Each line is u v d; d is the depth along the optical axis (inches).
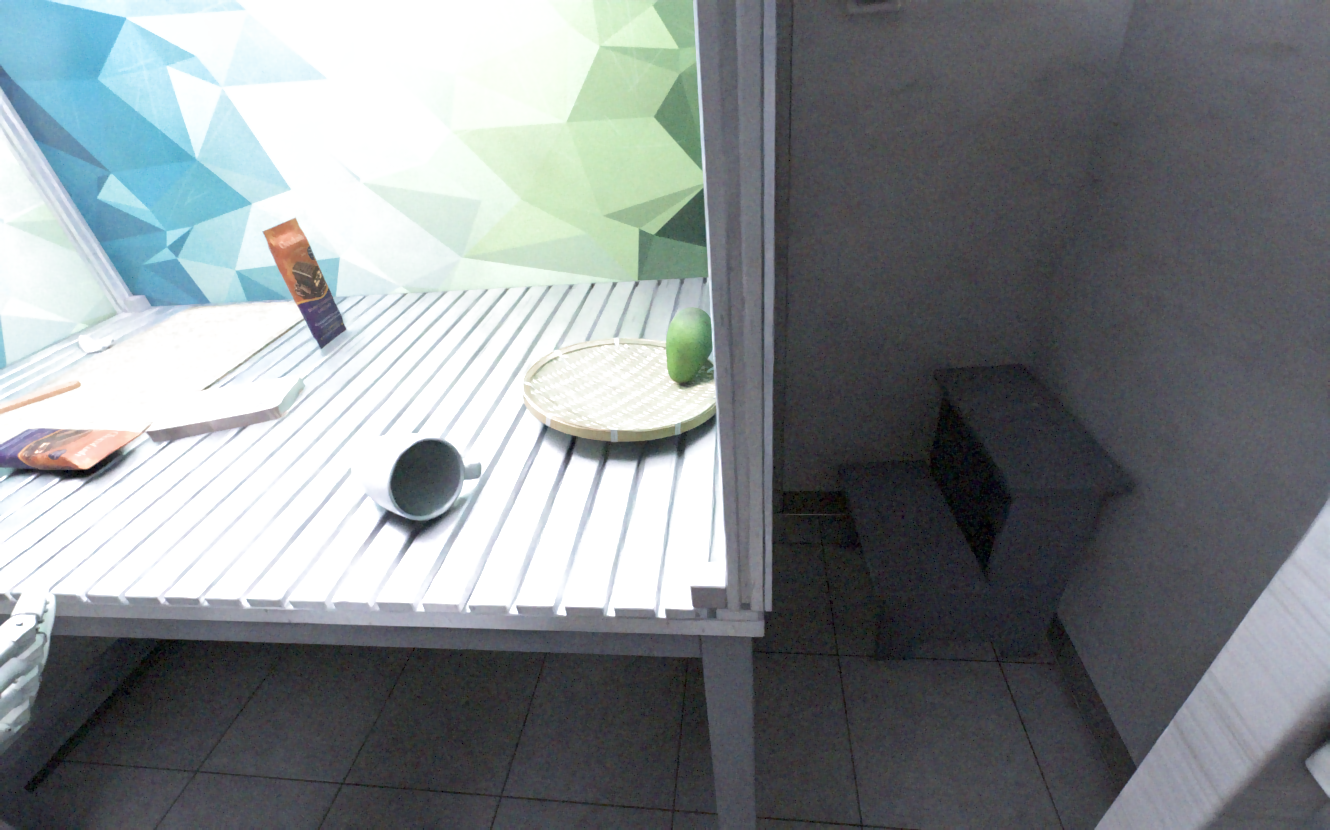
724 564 19.05
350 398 33.02
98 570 23.18
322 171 41.93
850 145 44.07
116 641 48.15
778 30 40.55
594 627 20.03
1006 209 45.38
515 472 25.92
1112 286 40.31
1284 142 27.19
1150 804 10.66
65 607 22.73
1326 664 7.33
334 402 32.81
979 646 50.20
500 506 24.11
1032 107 41.44
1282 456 27.51
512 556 21.71
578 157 39.64
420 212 42.90
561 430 25.96
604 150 39.23
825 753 44.18
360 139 40.42
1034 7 38.33
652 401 29.46
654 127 38.13
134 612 22.43
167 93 40.01
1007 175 44.04
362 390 33.69
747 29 10.07
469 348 37.02
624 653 21.37
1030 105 41.39
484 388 32.52
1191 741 9.63
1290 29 26.81
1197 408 32.74
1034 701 45.93
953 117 42.32
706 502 23.15
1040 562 42.65
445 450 24.18
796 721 46.37
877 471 55.16
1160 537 35.88
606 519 22.88
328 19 36.55
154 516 25.73
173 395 35.05
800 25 40.25
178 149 42.09
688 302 39.83
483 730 48.16
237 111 40.21
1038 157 43.15
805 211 47.10
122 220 45.67
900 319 51.32
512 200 41.72
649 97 37.18
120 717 52.28
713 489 23.85
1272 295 27.92
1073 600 45.82
